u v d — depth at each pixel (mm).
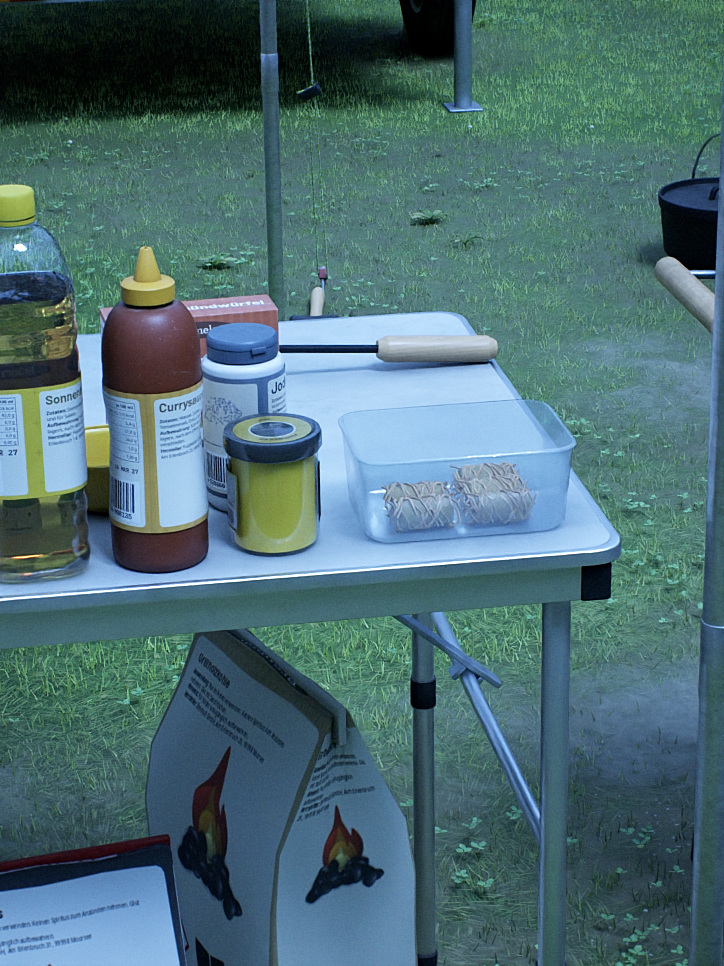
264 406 1781
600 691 3095
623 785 2859
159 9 7773
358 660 3192
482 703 2090
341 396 2060
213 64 6927
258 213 5358
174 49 7132
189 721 2190
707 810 1781
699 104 6329
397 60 6939
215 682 2173
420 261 4976
